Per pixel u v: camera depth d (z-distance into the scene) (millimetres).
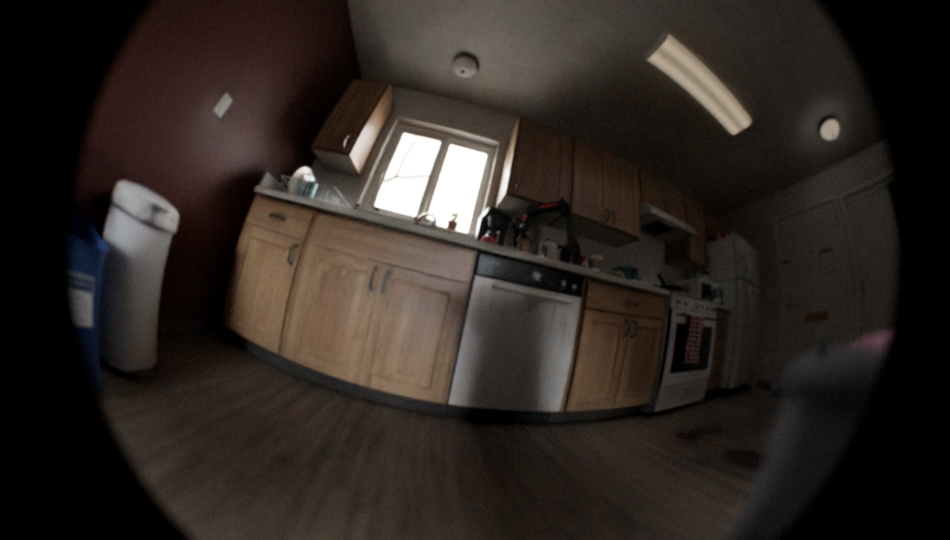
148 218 239
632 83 1435
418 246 1108
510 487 543
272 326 860
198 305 685
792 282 1275
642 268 2127
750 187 1814
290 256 954
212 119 562
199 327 674
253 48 586
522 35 1317
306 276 956
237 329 794
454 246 1166
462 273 1126
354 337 954
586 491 508
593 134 2135
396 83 1934
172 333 466
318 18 896
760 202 1858
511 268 1185
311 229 1024
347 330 956
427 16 1235
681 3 654
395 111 1916
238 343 849
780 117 861
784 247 1453
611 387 1159
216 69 441
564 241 1981
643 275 2113
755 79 779
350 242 1040
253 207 941
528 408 1050
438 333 1049
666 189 2017
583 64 1430
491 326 1106
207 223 721
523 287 1181
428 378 992
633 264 2108
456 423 985
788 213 1402
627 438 901
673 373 1224
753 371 1399
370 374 932
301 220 1001
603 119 1909
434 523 338
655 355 1269
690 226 2008
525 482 576
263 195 985
